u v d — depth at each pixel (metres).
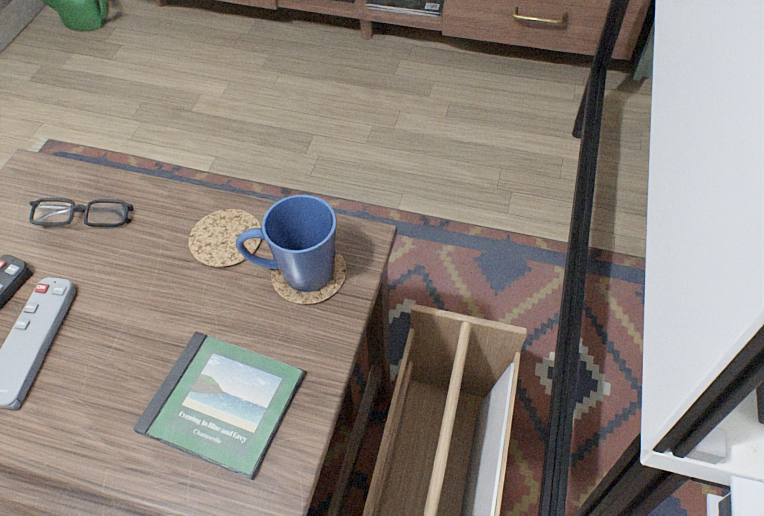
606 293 1.377
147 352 0.766
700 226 0.394
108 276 0.833
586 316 1.346
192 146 1.682
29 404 0.732
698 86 0.464
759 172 0.318
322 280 0.789
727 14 0.428
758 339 0.302
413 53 1.887
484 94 1.772
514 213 1.520
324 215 0.774
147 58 1.901
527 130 1.684
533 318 1.346
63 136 1.714
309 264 0.743
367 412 1.083
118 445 0.701
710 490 1.134
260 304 0.801
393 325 1.343
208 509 0.659
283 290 0.806
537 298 1.375
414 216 1.517
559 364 1.054
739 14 0.402
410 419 1.180
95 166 0.950
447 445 0.896
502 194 1.556
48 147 1.684
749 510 0.403
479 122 1.707
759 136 0.327
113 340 0.777
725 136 0.381
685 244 0.417
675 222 0.451
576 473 1.158
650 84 1.774
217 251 0.845
